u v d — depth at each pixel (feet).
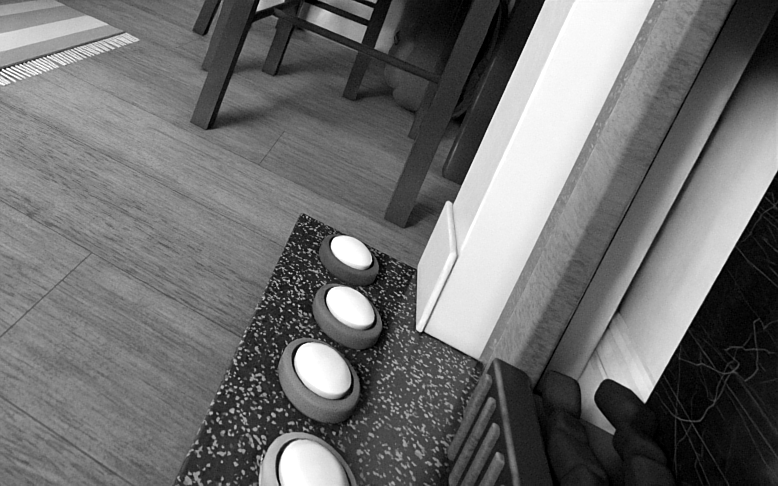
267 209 2.743
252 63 4.883
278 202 2.839
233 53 3.284
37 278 1.872
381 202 3.212
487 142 2.152
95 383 1.587
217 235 2.416
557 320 1.447
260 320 1.796
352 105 4.700
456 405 1.731
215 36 4.256
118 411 1.532
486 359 1.881
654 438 1.327
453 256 1.933
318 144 3.697
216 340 1.875
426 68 4.918
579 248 1.416
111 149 2.790
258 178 3.004
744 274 1.254
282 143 3.525
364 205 3.111
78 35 4.074
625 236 1.783
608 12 1.739
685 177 1.721
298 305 1.921
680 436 1.253
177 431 1.533
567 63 1.786
